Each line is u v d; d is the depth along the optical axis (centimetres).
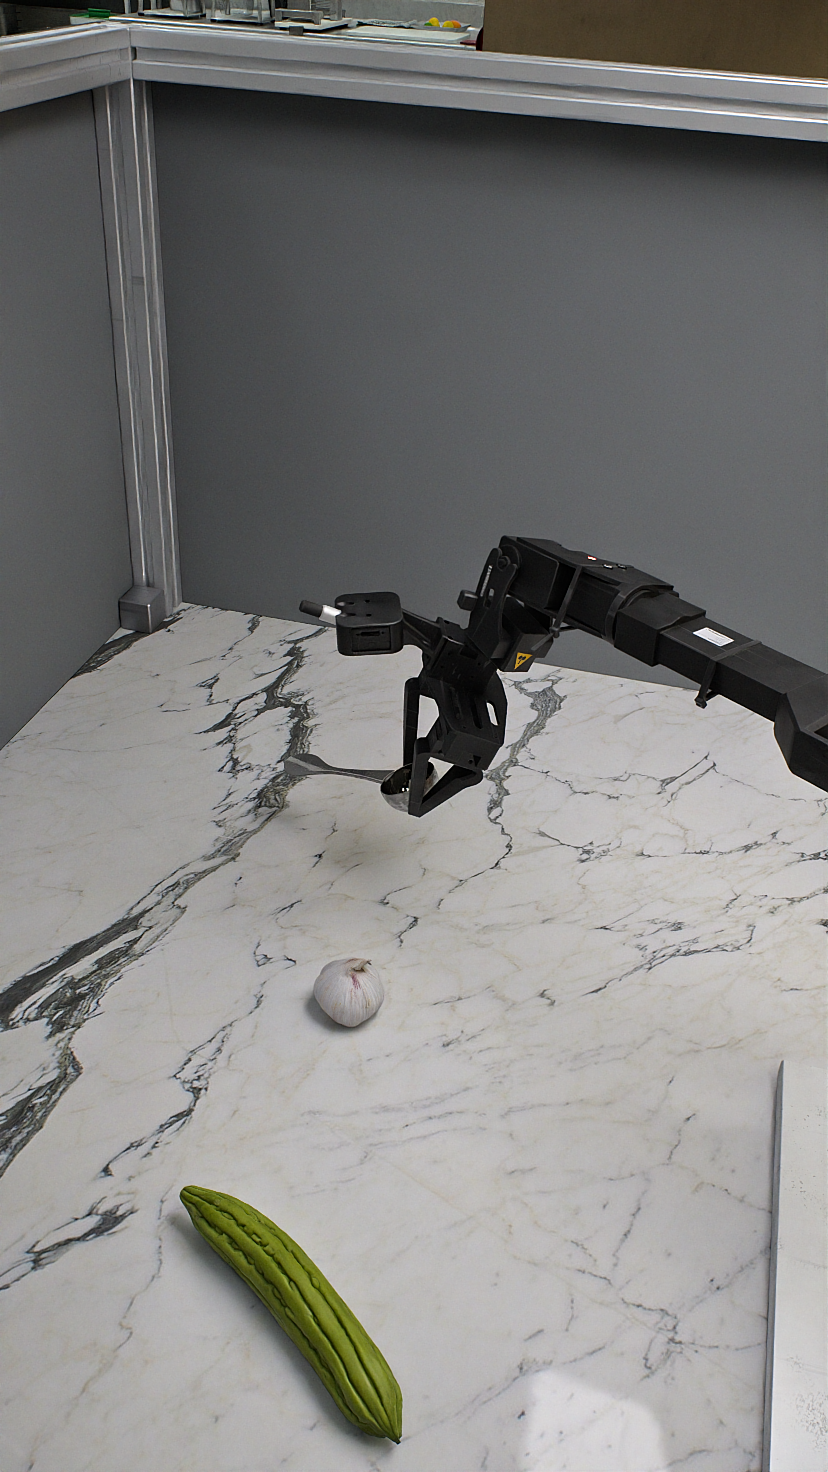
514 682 135.0
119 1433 68.4
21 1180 81.2
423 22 566.6
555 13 302.6
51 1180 81.3
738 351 116.1
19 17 621.1
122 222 121.3
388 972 98.3
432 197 115.9
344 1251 78.1
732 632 79.4
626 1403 71.1
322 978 92.8
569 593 84.4
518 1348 73.5
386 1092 88.5
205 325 127.9
